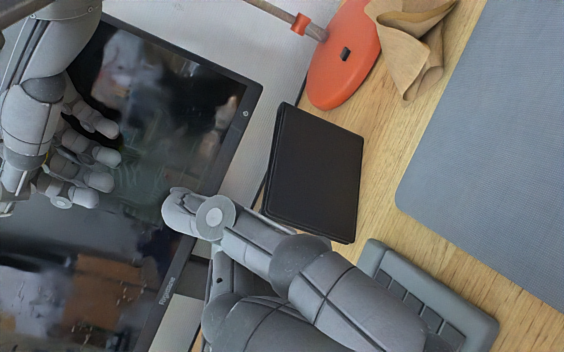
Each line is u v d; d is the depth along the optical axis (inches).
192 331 27.44
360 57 17.90
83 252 17.74
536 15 11.10
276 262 6.40
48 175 13.99
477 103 11.96
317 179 15.19
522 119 10.45
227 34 23.16
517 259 9.37
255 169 25.69
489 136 11.20
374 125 16.57
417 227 12.68
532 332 8.71
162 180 17.65
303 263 6.22
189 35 22.64
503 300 9.51
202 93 16.97
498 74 11.61
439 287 10.56
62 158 14.70
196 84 16.80
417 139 14.01
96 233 17.63
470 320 9.44
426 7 14.88
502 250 9.77
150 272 18.80
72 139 14.89
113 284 18.53
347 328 5.33
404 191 13.49
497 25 12.24
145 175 17.40
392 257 12.39
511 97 10.97
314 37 21.05
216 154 17.90
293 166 14.88
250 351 5.57
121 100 16.27
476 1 13.64
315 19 24.27
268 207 13.97
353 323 5.34
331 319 5.47
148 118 16.73
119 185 17.26
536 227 9.22
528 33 11.14
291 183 14.63
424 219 12.31
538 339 8.56
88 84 15.79
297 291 5.99
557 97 9.79
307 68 24.91
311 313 5.67
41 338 18.45
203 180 18.11
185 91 16.78
